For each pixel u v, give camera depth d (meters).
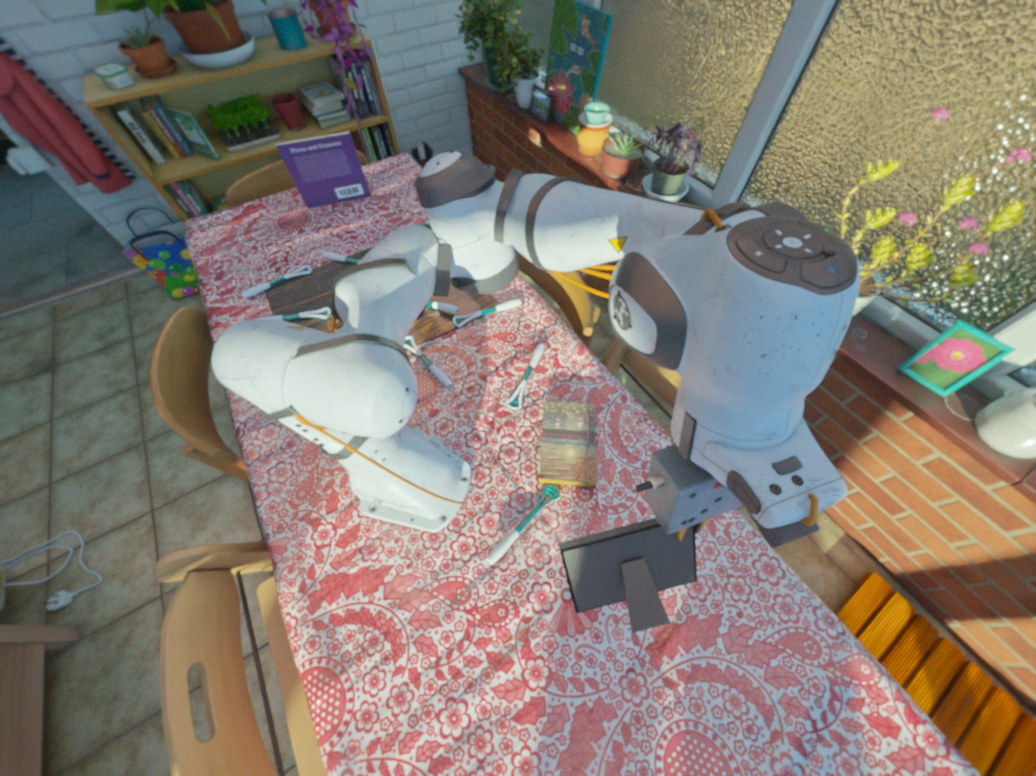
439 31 1.995
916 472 1.100
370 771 0.535
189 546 1.405
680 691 0.577
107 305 2.056
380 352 0.451
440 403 0.846
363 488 0.659
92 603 1.311
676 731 0.553
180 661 0.598
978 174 0.775
